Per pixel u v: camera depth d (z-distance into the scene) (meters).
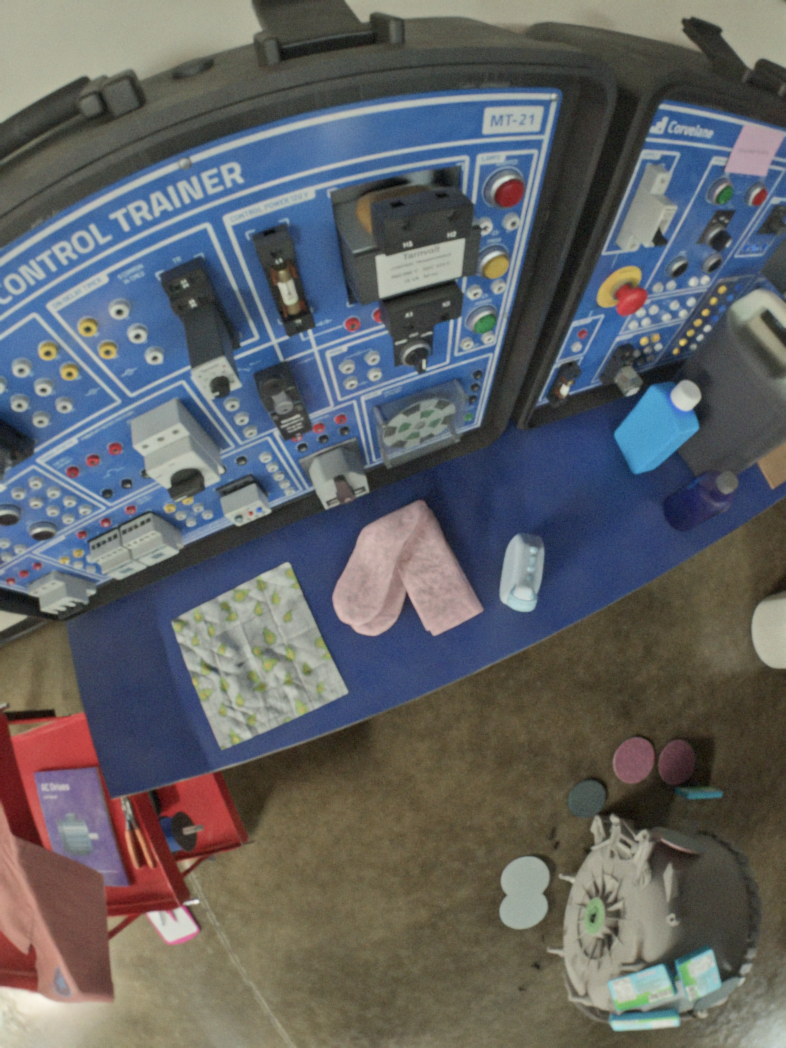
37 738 0.705
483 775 1.135
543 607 0.545
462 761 1.149
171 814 0.965
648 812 1.074
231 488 0.452
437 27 0.163
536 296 0.347
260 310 0.264
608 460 0.610
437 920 0.988
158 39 0.212
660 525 0.578
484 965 0.928
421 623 0.541
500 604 0.547
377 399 0.426
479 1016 0.857
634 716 1.173
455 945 0.957
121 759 0.479
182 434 0.306
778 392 0.389
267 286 0.248
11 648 1.228
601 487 0.597
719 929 0.552
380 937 0.968
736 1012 0.746
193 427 0.325
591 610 0.543
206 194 0.171
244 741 0.494
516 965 0.924
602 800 1.091
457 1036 0.828
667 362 0.616
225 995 0.865
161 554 0.447
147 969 0.874
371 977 0.917
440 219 0.200
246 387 0.328
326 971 0.921
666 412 0.481
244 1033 0.809
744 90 0.154
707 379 0.484
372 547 0.541
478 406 0.525
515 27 0.306
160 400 0.294
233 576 0.561
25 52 0.149
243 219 0.195
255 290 0.246
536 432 0.624
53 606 0.438
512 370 0.457
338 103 0.153
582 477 0.602
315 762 1.149
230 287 0.235
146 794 0.679
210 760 0.485
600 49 0.172
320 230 0.224
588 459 0.611
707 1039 0.716
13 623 1.158
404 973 0.923
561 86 0.169
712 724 1.150
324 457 0.470
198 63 0.141
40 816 0.646
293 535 0.578
